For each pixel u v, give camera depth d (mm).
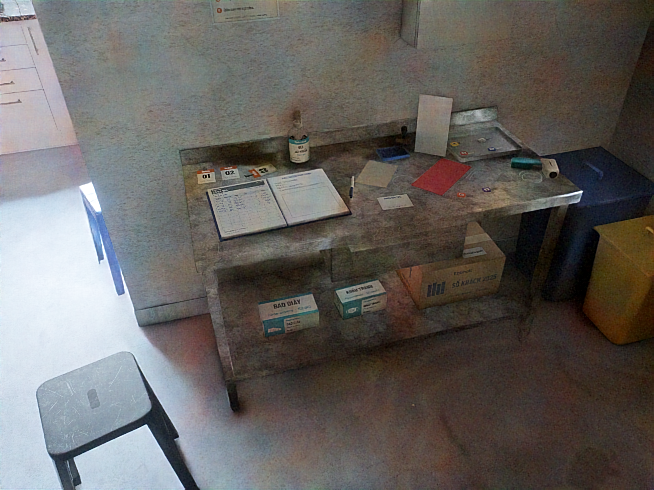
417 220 1723
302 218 1719
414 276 2193
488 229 2687
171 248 2258
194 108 1932
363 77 2033
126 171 2005
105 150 1937
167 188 2090
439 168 1973
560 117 2392
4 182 3493
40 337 2420
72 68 1748
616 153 2537
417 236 1740
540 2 2044
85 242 2968
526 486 1835
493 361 2260
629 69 2337
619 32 2214
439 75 2113
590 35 2186
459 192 1847
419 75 2090
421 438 1986
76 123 1854
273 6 1793
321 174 1931
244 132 2037
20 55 3407
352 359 2284
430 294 2185
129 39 1742
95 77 1783
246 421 2058
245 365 2016
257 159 2058
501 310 2213
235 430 2028
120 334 2424
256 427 2036
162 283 2353
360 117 2130
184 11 1737
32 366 2290
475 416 2054
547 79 2256
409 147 2109
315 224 1718
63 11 1647
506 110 2294
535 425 2019
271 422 2052
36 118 3656
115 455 1957
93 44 1723
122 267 2249
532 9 2052
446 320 2175
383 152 2057
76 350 2355
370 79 2046
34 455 1964
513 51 2136
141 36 1747
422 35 1837
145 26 1732
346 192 1862
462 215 1756
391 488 1840
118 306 2566
